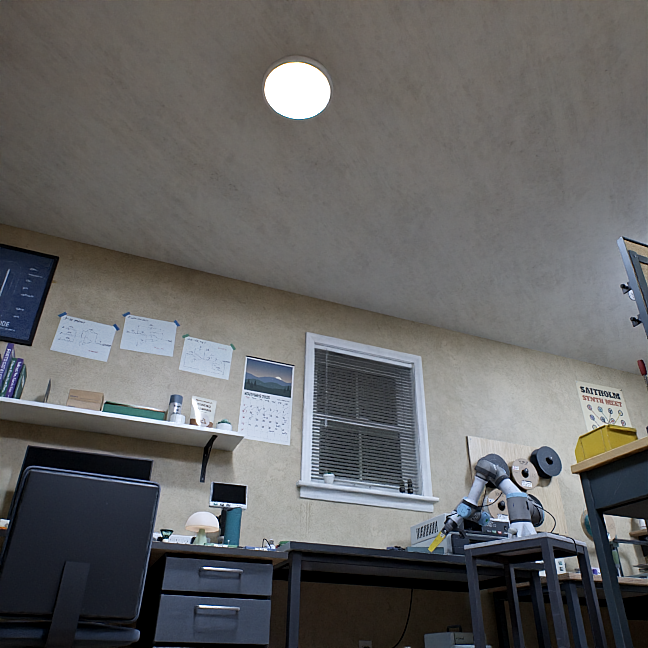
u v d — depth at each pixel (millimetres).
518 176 2830
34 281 3077
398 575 2958
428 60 2298
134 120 2566
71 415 2649
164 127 2597
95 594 1734
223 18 2158
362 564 2456
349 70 2340
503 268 3477
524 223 3126
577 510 3775
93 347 3040
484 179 2850
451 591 3166
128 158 2758
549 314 3918
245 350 3385
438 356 3945
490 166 2776
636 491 1452
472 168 2789
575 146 2665
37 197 2994
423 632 2998
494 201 2983
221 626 2045
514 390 4069
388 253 3364
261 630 2088
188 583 2069
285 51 2271
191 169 2814
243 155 2734
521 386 4114
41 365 2894
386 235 3225
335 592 2922
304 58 2279
